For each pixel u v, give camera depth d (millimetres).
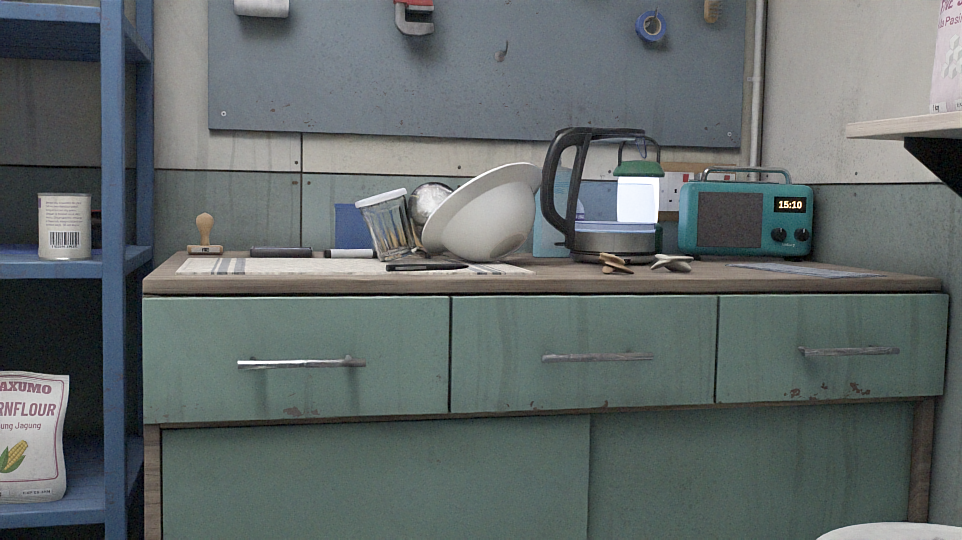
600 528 1452
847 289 1501
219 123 1813
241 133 1840
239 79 1816
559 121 1976
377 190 1912
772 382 1458
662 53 2020
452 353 1332
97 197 1785
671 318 1409
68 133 1764
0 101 1732
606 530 1454
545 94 1964
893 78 1673
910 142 1302
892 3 1675
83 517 1394
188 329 1243
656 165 1900
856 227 1776
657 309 1402
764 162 2098
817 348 1473
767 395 1458
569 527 1420
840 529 1345
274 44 1826
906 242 1639
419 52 1895
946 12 1305
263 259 1584
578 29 1971
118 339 1384
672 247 2078
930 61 1580
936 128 1185
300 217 1888
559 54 1965
